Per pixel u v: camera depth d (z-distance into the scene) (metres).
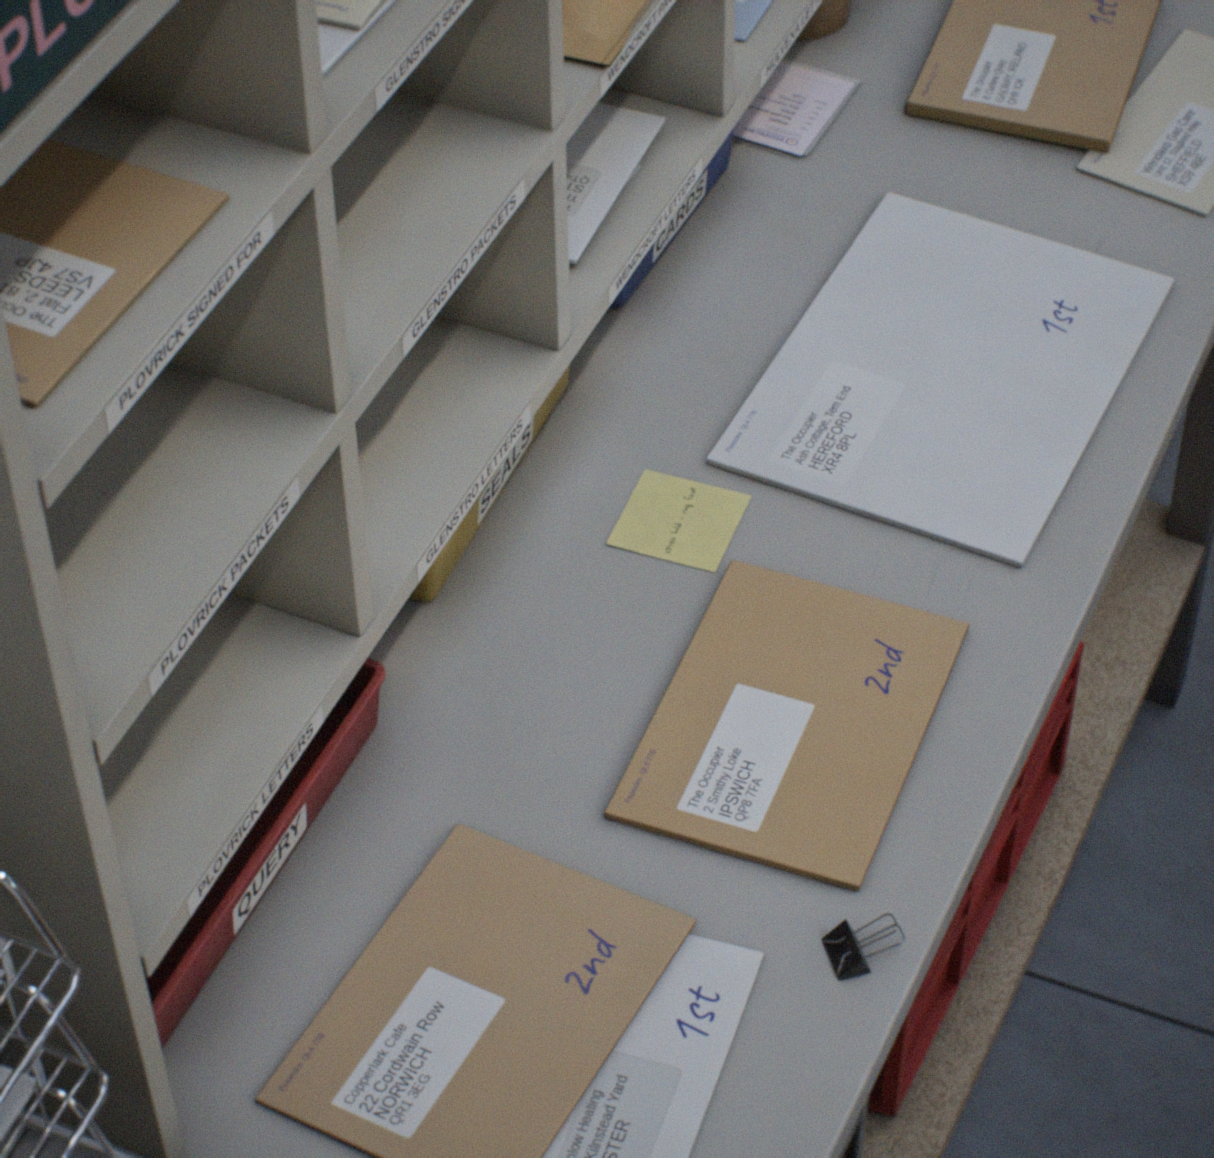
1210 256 2.130
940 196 2.180
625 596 1.892
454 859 1.734
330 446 1.501
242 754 1.563
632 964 1.675
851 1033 1.648
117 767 1.557
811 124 2.237
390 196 1.627
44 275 1.314
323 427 1.494
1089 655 2.617
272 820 1.758
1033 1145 2.522
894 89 2.276
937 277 2.104
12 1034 1.412
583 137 1.925
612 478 1.969
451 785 1.781
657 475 1.969
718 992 1.666
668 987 1.669
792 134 2.228
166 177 1.363
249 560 1.447
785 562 1.912
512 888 1.717
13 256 1.324
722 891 1.722
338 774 1.771
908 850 1.741
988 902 2.405
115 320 1.294
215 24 1.347
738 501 1.951
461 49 1.653
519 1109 1.606
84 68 1.153
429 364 1.782
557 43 1.633
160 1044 1.634
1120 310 2.078
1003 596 1.888
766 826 1.747
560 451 1.988
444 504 1.696
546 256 1.738
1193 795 2.801
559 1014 1.651
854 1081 1.625
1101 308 2.079
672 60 1.940
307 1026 1.655
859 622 1.864
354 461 1.541
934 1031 2.314
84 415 1.253
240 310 1.478
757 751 1.789
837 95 2.263
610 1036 1.639
